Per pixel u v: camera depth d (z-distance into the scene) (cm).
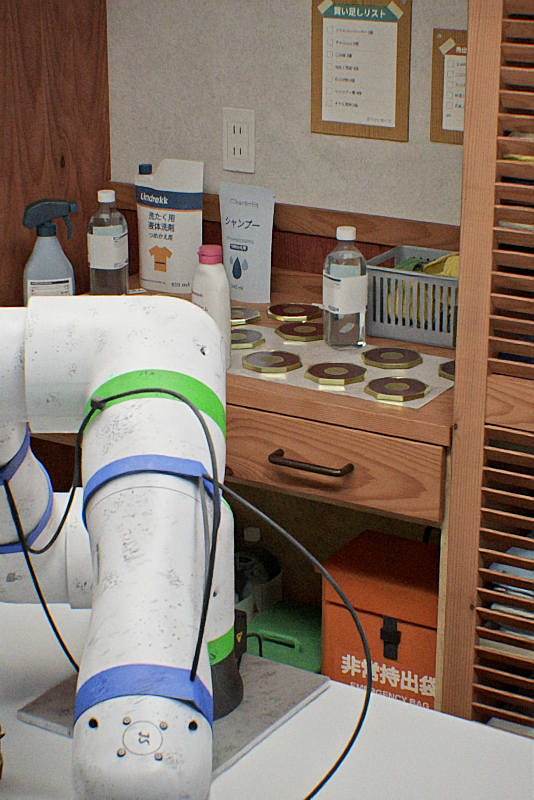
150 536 134.3
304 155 313.0
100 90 329.3
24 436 164.1
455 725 191.4
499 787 179.0
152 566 132.4
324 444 263.2
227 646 190.7
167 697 123.4
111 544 135.0
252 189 310.8
